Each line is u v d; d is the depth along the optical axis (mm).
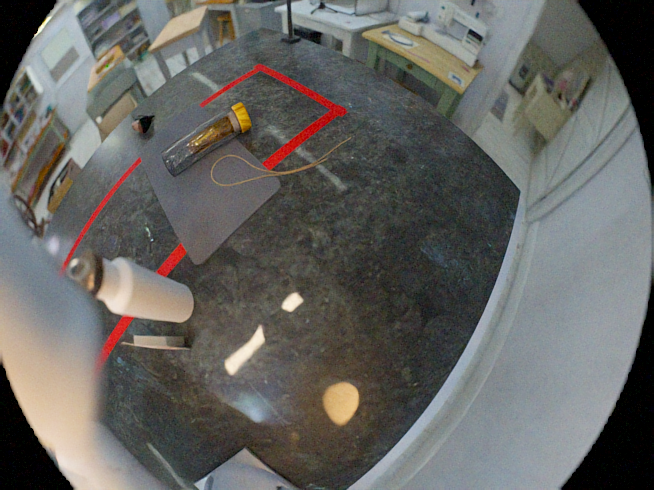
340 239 425
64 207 451
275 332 365
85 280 146
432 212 449
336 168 481
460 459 550
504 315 1076
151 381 310
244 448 277
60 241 403
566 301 569
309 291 391
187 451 262
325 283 396
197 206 441
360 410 317
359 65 645
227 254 411
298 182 467
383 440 292
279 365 345
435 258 414
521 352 728
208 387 322
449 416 878
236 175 468
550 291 745
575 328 419
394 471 790
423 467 691
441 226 438
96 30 1042
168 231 425
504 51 731
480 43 708
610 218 346
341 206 449
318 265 407
